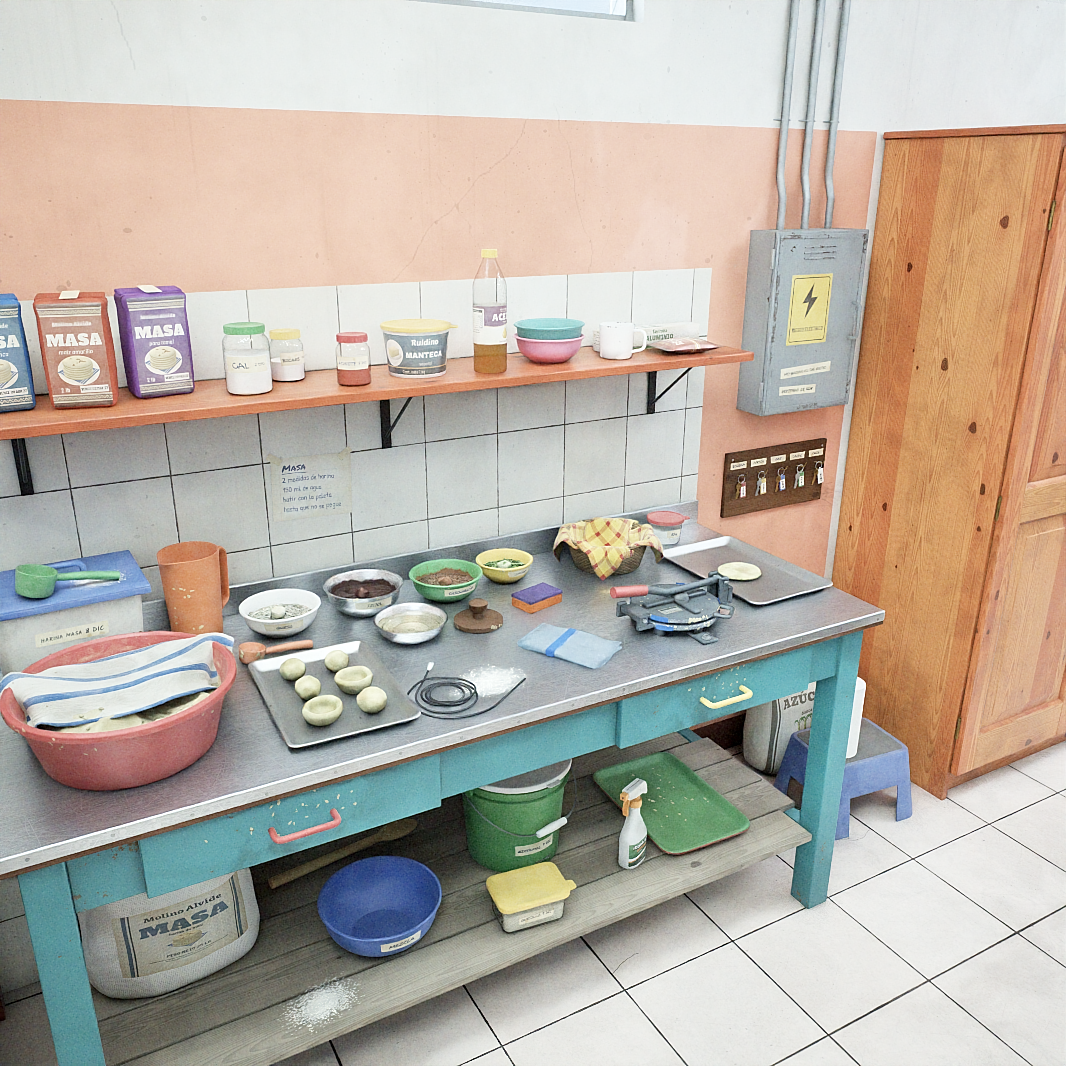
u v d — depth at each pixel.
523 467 2.554
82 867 1.551
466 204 2.256
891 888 2.656
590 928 2.195
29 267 1.867
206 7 1.878
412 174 2.173
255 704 1.872
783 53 2.552
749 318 2.737
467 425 2.435
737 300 2.730
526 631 2.179
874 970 2.380
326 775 1.675
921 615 2.978
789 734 3.083
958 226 2.646
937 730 2.998
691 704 2.093
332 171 2.086
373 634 2.160
